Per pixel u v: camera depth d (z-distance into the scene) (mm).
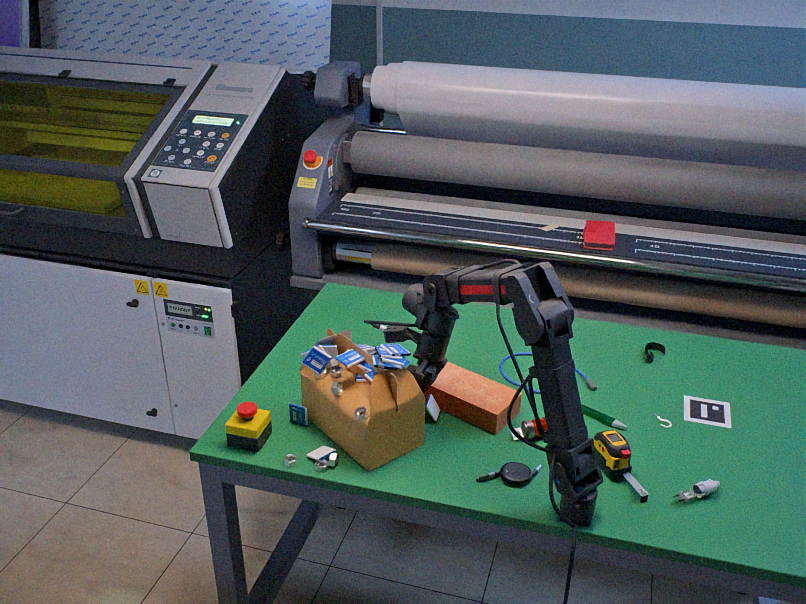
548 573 2319
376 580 2293
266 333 2709
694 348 1937
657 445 1611
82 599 2229
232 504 1684
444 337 1572
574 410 1364
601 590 2265
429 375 1567
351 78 2487
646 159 2266
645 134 2256
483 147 2371
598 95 2232
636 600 2235
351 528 2473
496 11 3577
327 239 2487
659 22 3407
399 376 1523
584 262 2152
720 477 1527
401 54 3791
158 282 2455
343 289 2198
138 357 2627
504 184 2375
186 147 2326
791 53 3317
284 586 2273
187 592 2252
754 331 2221
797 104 2106
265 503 2568
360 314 2076
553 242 2217
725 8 3311
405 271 2398
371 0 3715
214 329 2477
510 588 2270
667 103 2186
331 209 2422
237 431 1575
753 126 2143
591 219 2374
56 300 2615
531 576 2309
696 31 3381
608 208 2443
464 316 2069
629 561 1414
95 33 3970
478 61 3702
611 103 2225
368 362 1555
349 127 2545
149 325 2548
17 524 2481
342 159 2514
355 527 2477
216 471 1607
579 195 2338
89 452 2787
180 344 2547
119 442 2836
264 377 1819
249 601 1946
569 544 1435
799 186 2142
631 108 2213
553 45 3574
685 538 1388
